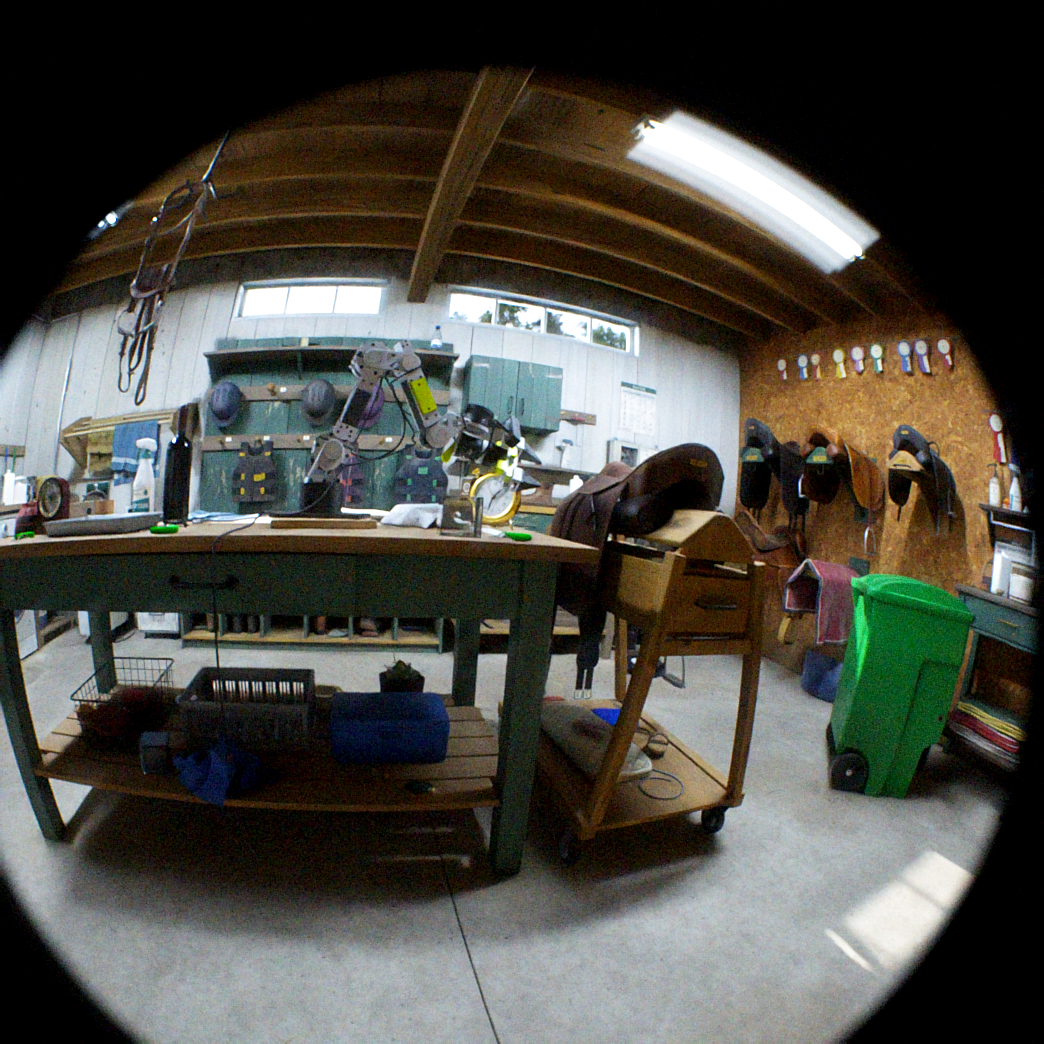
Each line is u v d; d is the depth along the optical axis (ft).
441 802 3.520
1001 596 4.075
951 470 5.417
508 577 3.256
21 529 2.634
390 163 4.898
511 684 3.459
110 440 7.688
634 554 4.069
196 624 8.948
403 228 7.437
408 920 3.173
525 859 4.021
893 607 4.361
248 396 8.650
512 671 3.444
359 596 3.058
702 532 3.346
